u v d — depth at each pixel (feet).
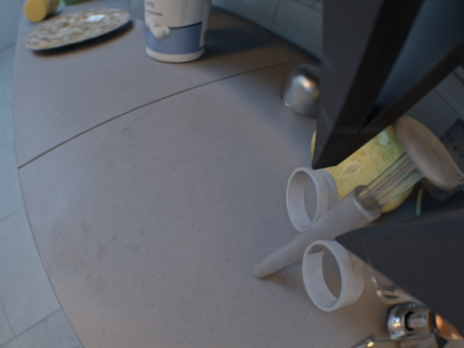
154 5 0.779
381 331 0.495
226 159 0.748
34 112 0.697
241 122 0.870
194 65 1.065
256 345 0.446
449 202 0.920
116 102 0.807
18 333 1.879
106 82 0.872
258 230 0.626
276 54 1.357
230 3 1.795
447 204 0.904
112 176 0.624
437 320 0.314
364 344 0.448
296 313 0.507
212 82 1.009
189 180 0.673
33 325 2.057
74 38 1.071
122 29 1.246
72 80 0.847
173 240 0.560
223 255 0.565
